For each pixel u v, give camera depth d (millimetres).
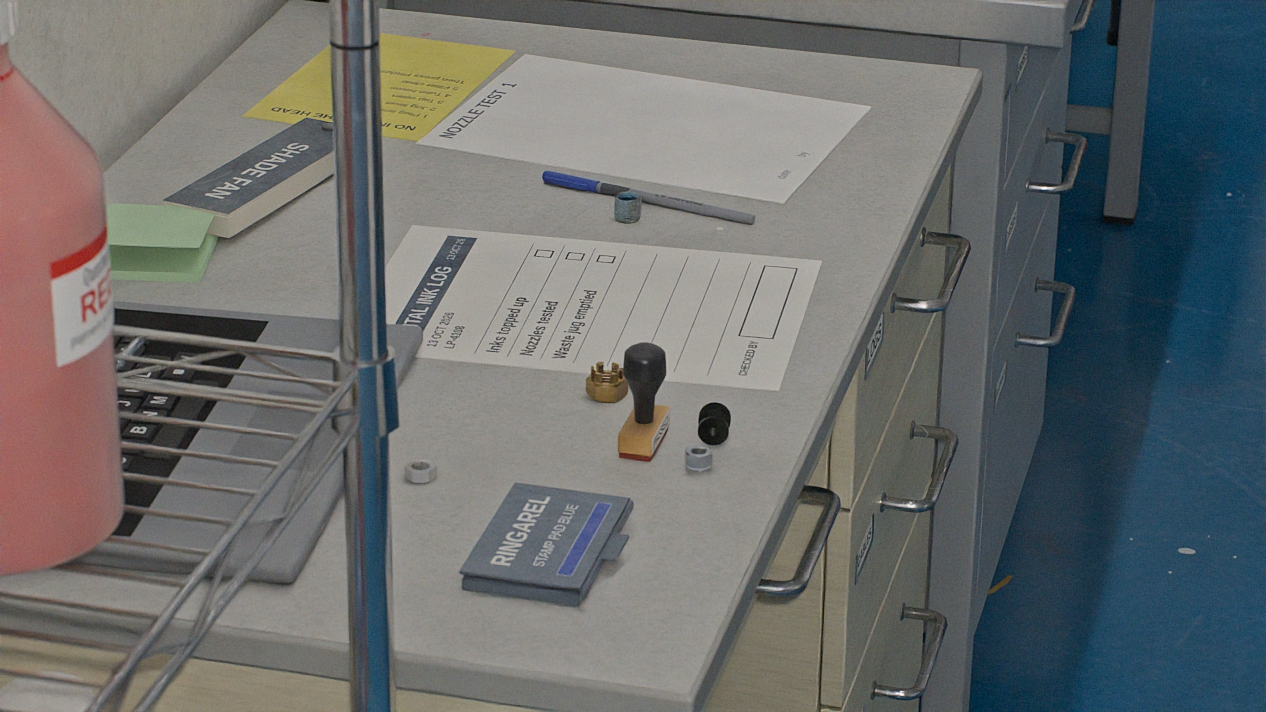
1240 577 3372
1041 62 2919
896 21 2640
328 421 1987
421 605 1818
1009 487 3095
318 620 1801
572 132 2465
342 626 1796
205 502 1891
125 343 2083
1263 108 4594
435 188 2365
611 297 2195
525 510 1892
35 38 2281
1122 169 4175
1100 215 4236
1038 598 3327
